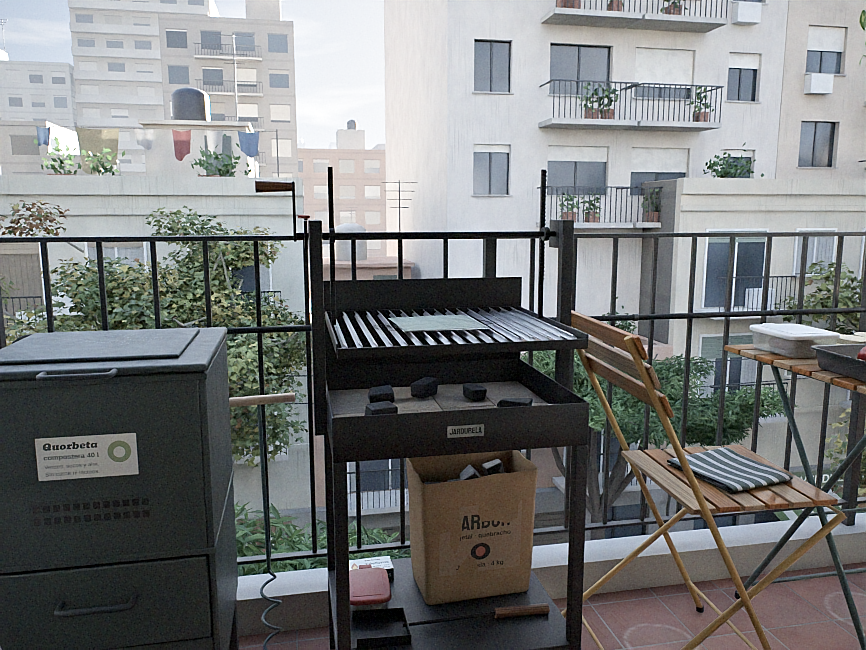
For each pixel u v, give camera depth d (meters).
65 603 1.214
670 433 1.351
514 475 1.521
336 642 1.404
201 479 1.235
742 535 2.114
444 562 1.519
